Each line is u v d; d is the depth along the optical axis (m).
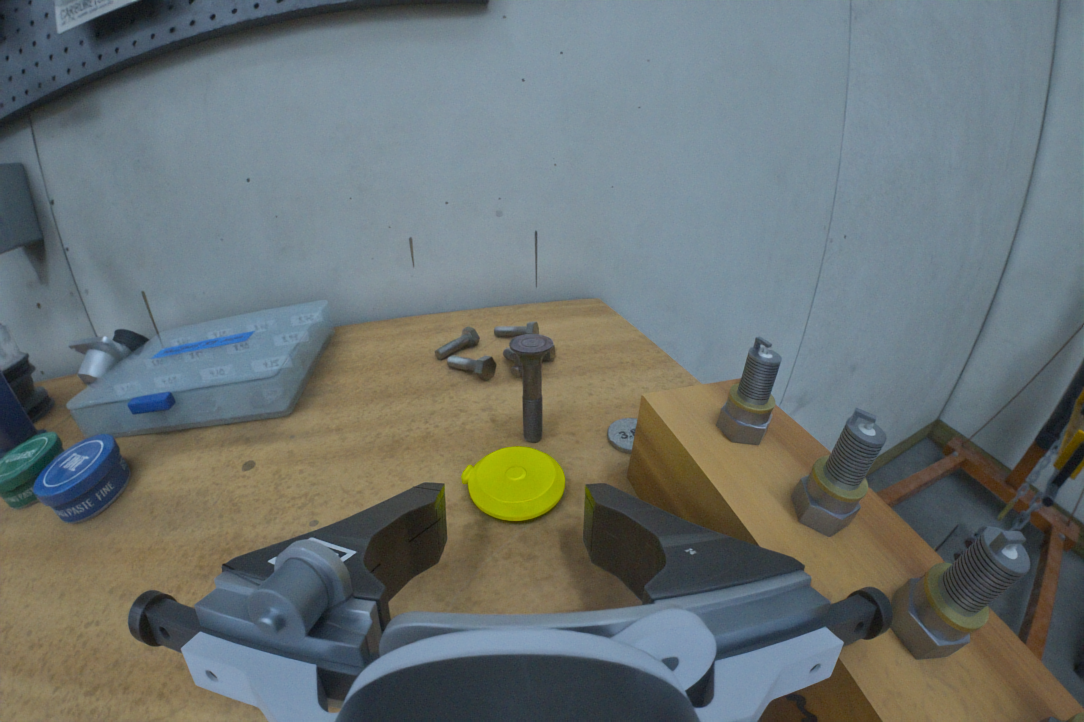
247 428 0.224
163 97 0.222
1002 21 0.343
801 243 0.526
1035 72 0.441
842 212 0.517
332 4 0.227
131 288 0.300
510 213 0.403
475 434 0.228
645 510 0.113
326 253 0.368
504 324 0.388
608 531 0.117
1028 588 0.563
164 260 0.304
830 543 0.087
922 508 1.015
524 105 0.346
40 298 0.247
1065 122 0.477
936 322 0.830
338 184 0.337
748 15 0.325
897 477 1.191
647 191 0.427
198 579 0.117
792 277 0.555
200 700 0.073
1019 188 0.686
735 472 0.120
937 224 0.614
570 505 0.178
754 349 0.128
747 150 0.425
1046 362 0.756
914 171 0.514
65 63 0.143
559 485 0.177
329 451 0.209
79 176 0.216
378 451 0.212
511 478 0.178
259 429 0.224
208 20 0.192
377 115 0.313
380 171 0.343
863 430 0.081
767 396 0.127
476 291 0.438
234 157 0.285
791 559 0.071
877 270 0.616
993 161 0.574
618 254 0.460
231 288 0.349
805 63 0.369
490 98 0.334
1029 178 0.685
